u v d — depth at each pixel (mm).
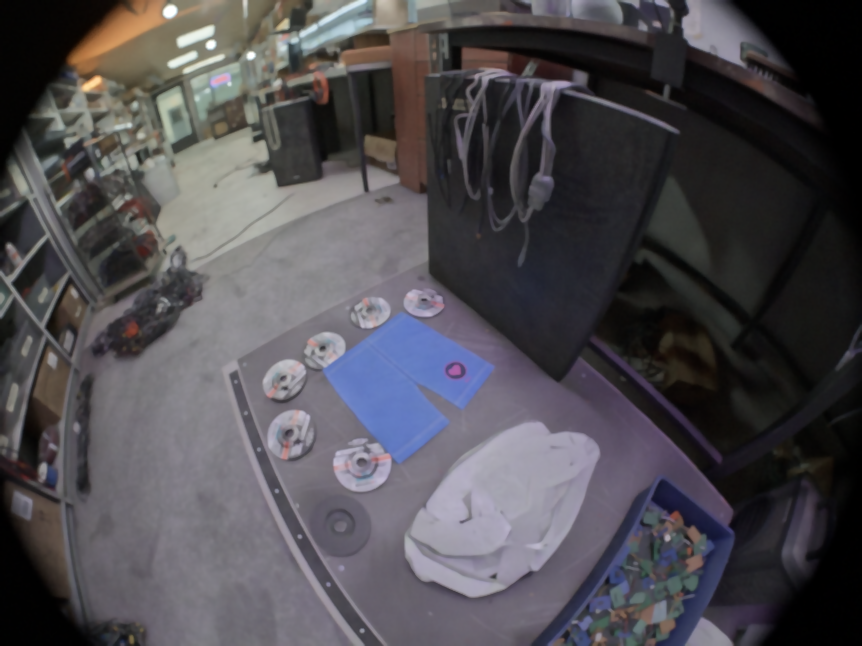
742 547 265
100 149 662
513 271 592
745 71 103
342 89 2501
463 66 894
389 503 494
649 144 249
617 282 414
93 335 1027
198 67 3996
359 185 1798
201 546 518
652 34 178
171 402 796
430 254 831
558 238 457
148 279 1239
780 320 636
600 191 348
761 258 646
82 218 753
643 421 565
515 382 652
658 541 360
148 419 746
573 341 542
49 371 602
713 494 416
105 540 422
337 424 596
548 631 302
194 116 5031
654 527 386
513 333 696
